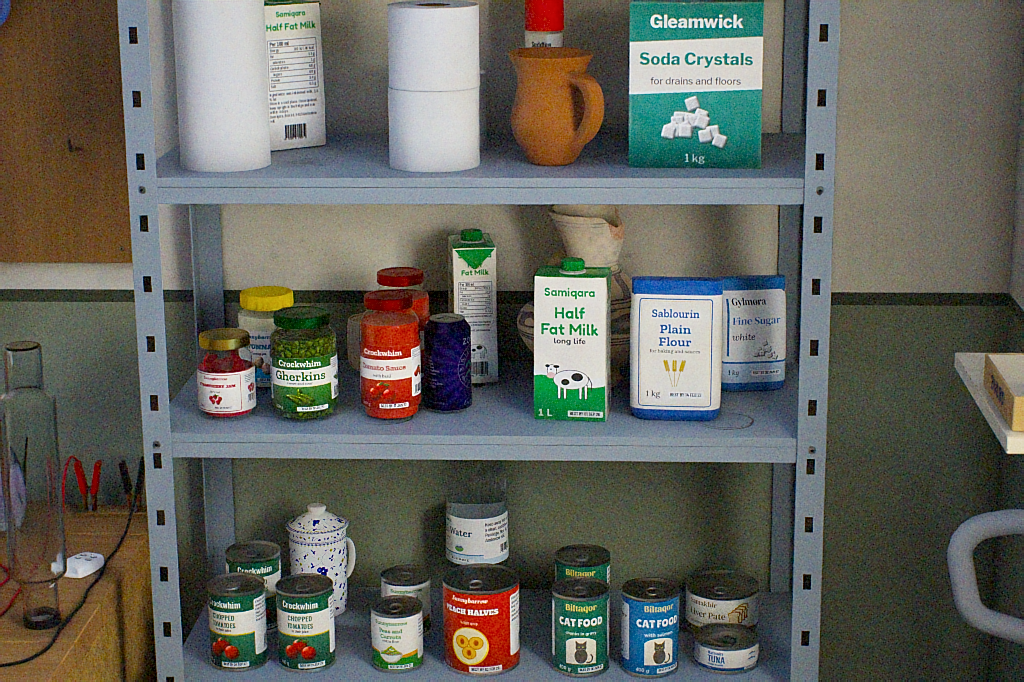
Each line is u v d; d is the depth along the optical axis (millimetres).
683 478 2799
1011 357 2104
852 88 2647
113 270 2770
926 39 2626
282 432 2447
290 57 2533
